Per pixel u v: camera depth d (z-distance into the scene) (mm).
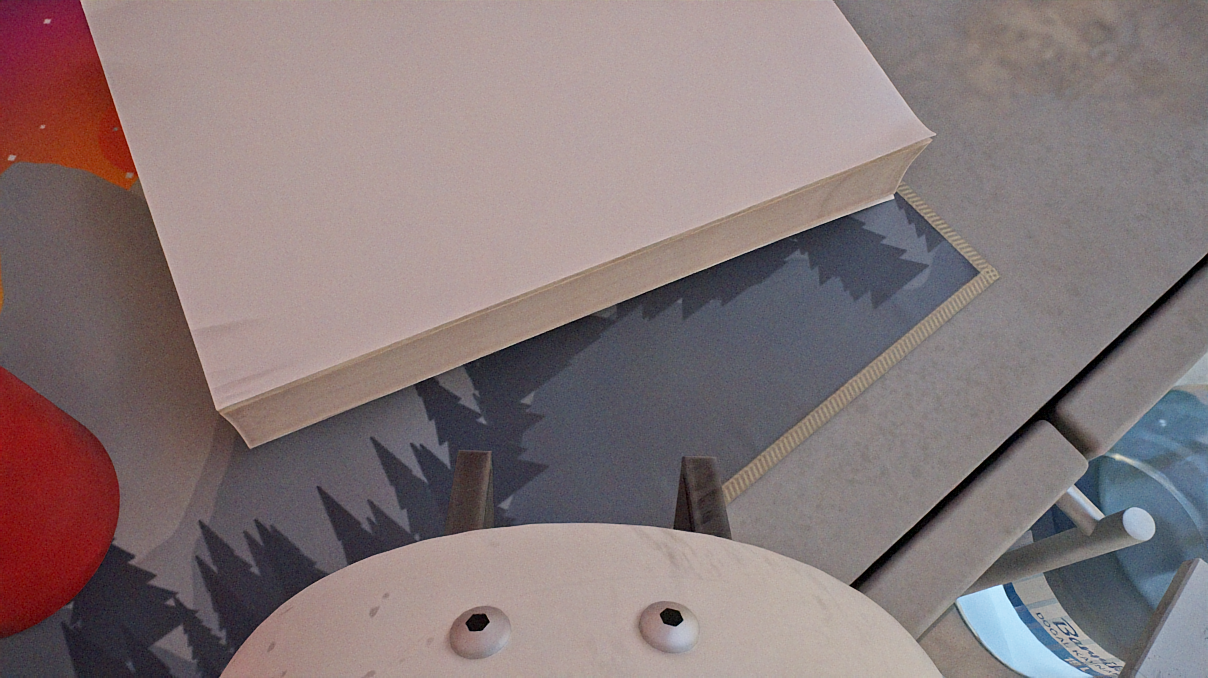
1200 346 257
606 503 221
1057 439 242
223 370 196
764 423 233
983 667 1101
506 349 235
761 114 236
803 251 254
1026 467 238
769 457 229
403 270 209
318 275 207
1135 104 287
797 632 74
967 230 263
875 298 250
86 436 203
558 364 234
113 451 216
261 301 204
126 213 240
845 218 259
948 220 264
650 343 239
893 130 238
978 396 242
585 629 70
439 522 216
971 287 254
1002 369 246
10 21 261
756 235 244
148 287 233
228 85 228
